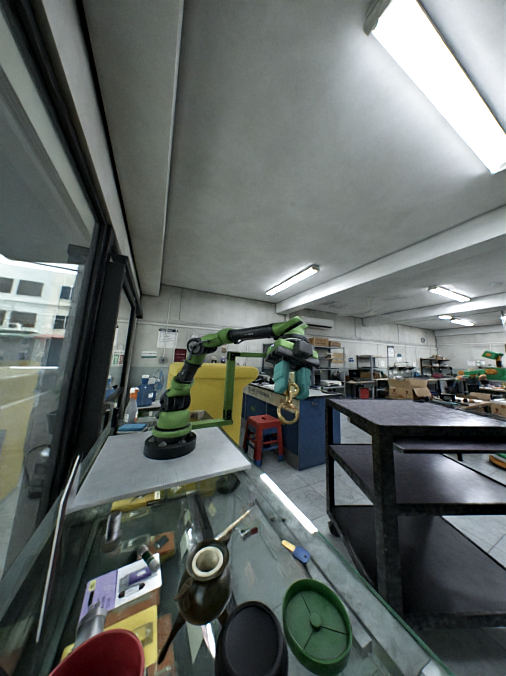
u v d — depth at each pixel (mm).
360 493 1622
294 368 403
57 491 951
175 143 1162
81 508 438
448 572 884
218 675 168
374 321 5399
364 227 1851
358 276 2642
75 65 610
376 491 807
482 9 697
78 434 1056
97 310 1144
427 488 889
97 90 781
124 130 896
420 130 1065
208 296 3782
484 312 4786
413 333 6879
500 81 873
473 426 836
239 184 1426
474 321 5831
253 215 1732
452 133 1076
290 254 2362
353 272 2718
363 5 695
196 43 789
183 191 1499
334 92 923
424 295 3683
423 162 1235
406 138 1105
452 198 1500
